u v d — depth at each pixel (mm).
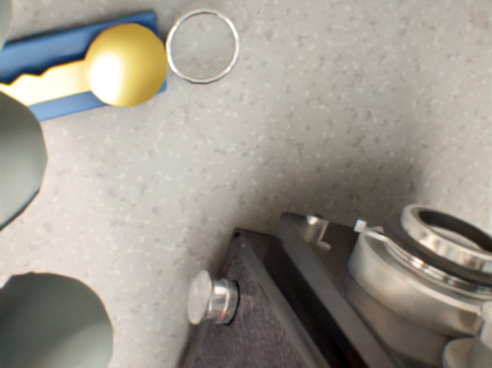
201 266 259
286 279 228
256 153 250
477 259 202
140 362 265
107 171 239
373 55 249
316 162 256
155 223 249
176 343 266
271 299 218
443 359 184
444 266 200
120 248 249
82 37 219
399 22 247
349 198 264
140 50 220
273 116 247
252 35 236
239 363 227
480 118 267
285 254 234
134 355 264
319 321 210
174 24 222
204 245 256
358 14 243
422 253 203
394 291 202
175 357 268
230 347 234
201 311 232
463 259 202
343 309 200
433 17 250
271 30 237
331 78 248
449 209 277
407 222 211
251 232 253
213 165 247
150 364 266
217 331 245
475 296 204
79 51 220
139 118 236
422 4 247
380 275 205
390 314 199
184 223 252
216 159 247
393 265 205
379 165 263
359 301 200
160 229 250
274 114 247
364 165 262
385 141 261
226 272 248
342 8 241
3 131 87
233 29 227
